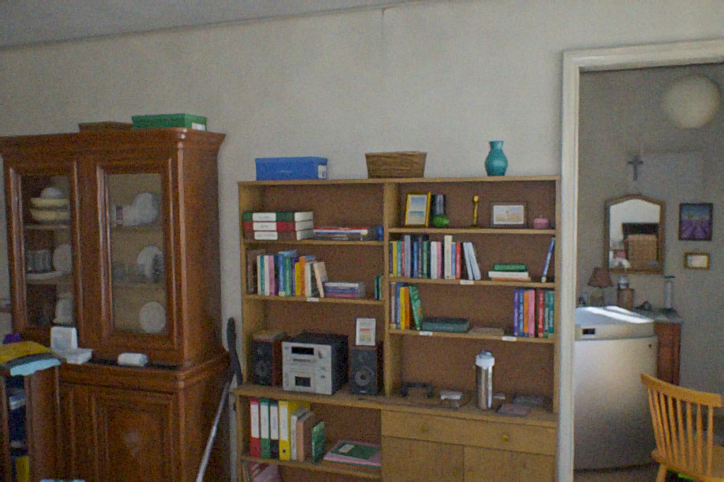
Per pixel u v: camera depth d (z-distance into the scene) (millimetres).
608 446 4146
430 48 3295
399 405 3115
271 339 3431
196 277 3550
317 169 3345
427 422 3064
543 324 2980
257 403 3404
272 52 3587
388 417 3127
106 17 3535
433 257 3121
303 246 3590
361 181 3182
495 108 3211
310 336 3467
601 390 4111
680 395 3114
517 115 3178
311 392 3306
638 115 5220
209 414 3631
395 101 3376
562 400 3184
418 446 3088
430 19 3284
